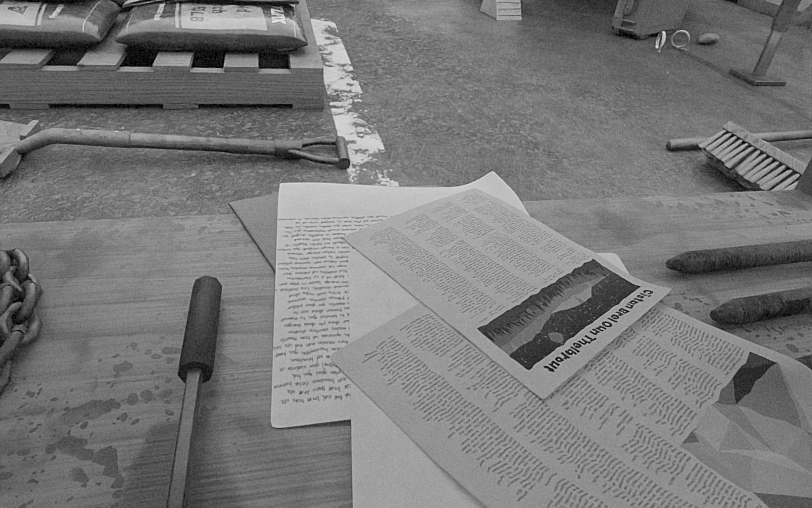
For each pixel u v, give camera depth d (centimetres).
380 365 45.2
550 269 57.8
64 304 48.5
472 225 63.5
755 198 76.7
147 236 57.7
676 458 40.6
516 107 182.7
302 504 35.6
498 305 52.3
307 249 57.5
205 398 41.7
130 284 51.4
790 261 61.6
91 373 42.7
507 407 42.8
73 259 53.6
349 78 192.0
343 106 170.6
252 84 158.6
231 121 154.5
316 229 60.6
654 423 43.1
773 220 72.0
